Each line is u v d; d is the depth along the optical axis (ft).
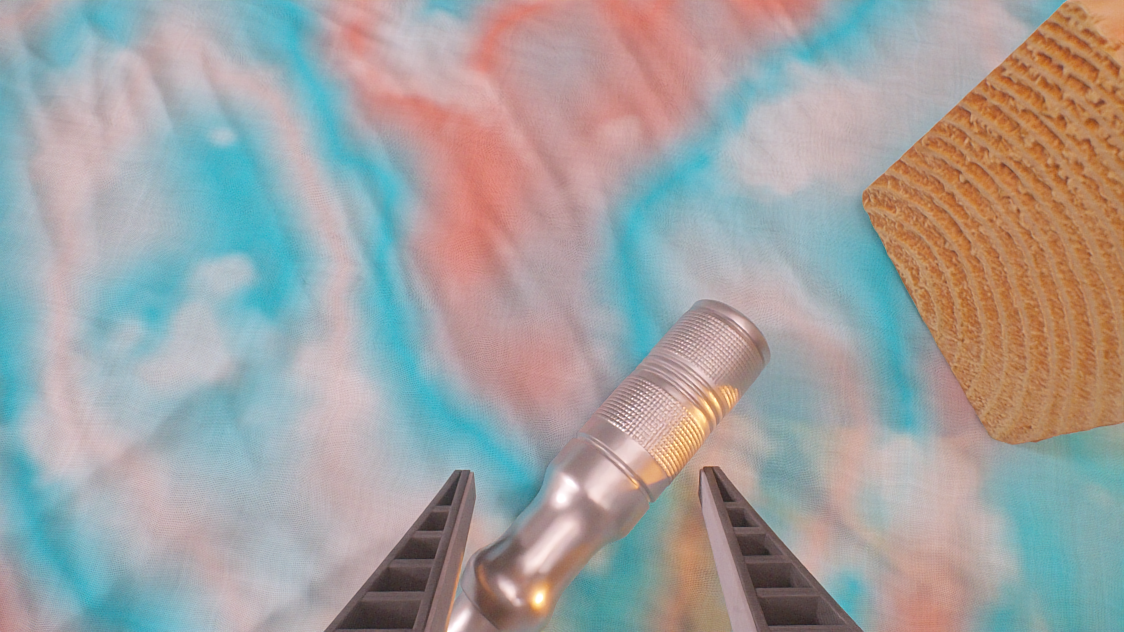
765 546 0.478
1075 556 0.617
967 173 0.567
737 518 0.510
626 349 0.649
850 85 0.775
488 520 0.588
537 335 0.647
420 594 0.426
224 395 0.606
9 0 0.725
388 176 0.691
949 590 0.599
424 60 0.741
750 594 0.417
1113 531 0.627
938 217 0.616
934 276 0.644
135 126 0.687
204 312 0.629
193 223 0.657
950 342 0.653
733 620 0.439
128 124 0.687
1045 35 0.466
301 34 0.740
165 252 0.645
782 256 0.695
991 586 0.602
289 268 0.650
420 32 0.753
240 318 0.630
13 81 0.693
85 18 0.725
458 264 0.665
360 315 0.640
